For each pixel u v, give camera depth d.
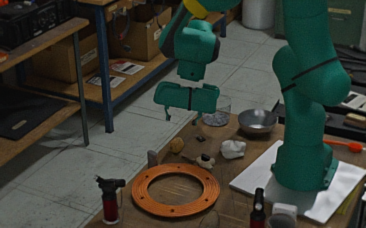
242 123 1.987
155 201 1.611
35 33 2.883
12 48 2.758
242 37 5.006
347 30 4.637
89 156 3.395
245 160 1.822
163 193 1.677
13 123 3.140
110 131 3.613
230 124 2.019
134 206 1.626
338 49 3.512
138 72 3.904
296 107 1.585
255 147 1.887
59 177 3.213
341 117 2.784
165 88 1.814
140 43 4.002
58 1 2.983
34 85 3.749
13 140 3.011
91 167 3.295
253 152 1.861
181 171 1.737
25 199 3.042
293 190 1.664
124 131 3.641
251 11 5.086
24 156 3.403
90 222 1.567
